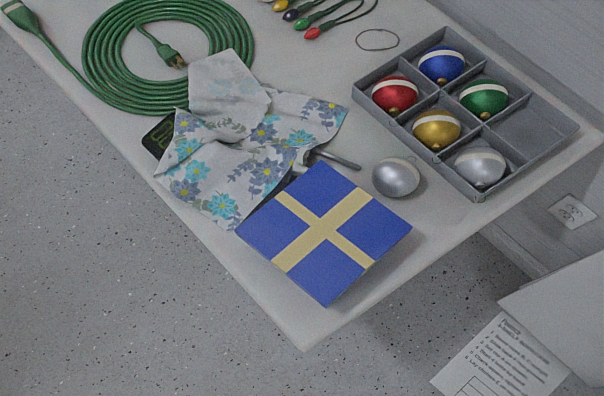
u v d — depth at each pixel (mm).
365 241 717
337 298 771
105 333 1482
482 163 769
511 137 854
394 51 925
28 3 981
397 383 1414
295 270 705
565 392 1398
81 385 1435
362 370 1428
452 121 798
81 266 1553
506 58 956
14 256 1570
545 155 845
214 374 1435
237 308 1496
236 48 927
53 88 1778
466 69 903
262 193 812
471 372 1419
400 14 953
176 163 798
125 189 1638
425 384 1412
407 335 1457
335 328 759
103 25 953
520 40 899
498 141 825
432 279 1511
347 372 1427
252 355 1449
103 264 1554
